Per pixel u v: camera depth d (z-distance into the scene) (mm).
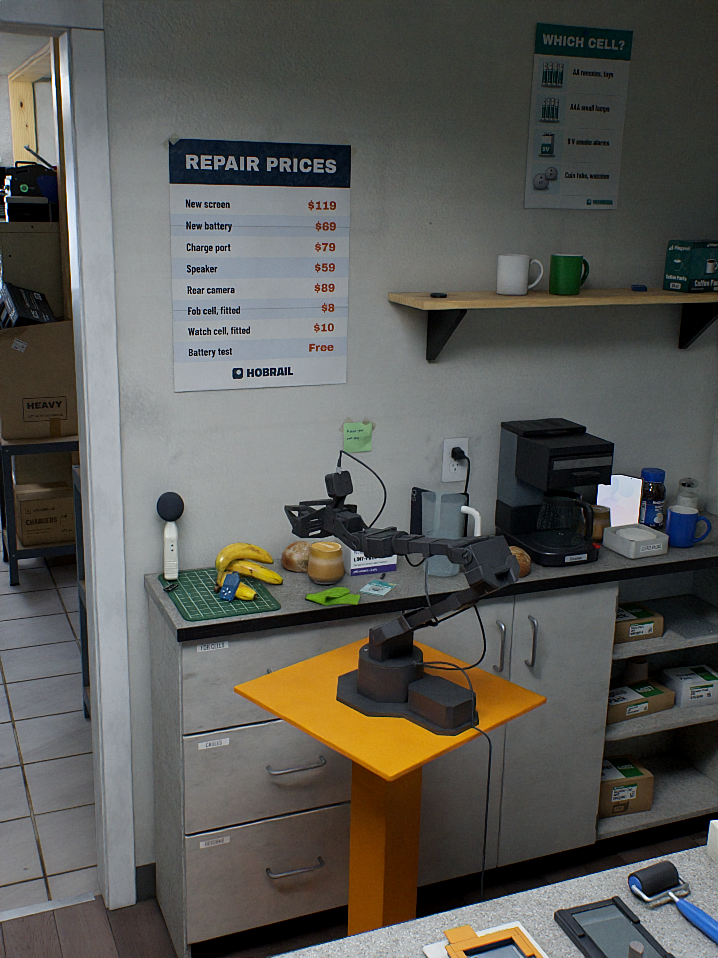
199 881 2466
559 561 2671
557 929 1347
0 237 4965
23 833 3069
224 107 2364
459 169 2615
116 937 2660
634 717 2974
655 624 2904
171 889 2604
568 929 1331
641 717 2982
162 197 2362
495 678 2140
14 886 2842
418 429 2756
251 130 2399
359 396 2668
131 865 2744
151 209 2360
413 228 2608
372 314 2625
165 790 2578
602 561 2730
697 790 3170
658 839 3092
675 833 3112
